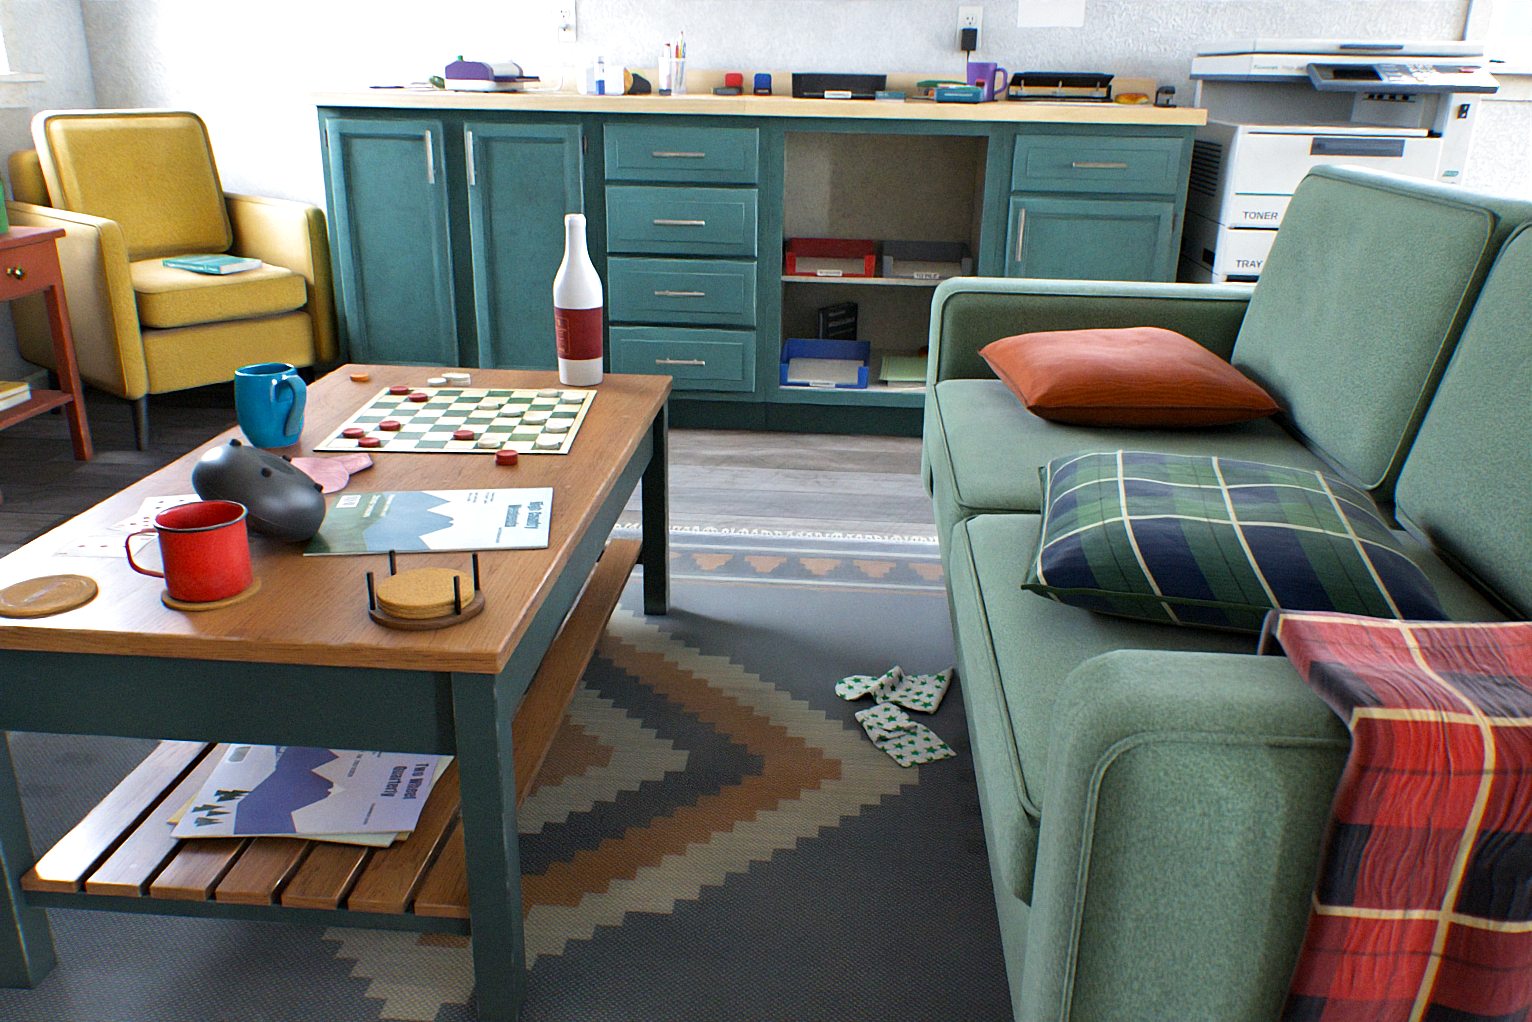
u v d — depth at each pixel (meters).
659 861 1.569
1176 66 3.532
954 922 1.467
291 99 3.748
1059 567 1.211
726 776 1.760
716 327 3.310
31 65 3.493
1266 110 3.439
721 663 2.094
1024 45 3.543
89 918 1.444
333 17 3.657
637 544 2.231
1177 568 1.187
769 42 3.591
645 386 2.086
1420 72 2.873
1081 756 0.780
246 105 3.764
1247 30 3.486
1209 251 3.198
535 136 3.152
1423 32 3.455
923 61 3.578
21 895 1.301
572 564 1.552
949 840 1.624
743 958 1.400
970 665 1.306
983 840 1.625
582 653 1.813
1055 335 2.096
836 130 3.112
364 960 1.385
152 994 1.329
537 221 3.236
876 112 3.049
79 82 3.710
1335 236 1.878
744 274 3.236
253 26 3.682
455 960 1.388
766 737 1.865
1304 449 1.850
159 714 1.219
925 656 2.134
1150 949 0.793
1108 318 2.264
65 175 3.190
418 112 3.173
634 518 2.775
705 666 2.082
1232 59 3.072
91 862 1.321
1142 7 3.486
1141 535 1.217
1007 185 3.127
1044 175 3.093
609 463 1.677
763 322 3.295
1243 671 0.808
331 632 1.165
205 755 1.548
